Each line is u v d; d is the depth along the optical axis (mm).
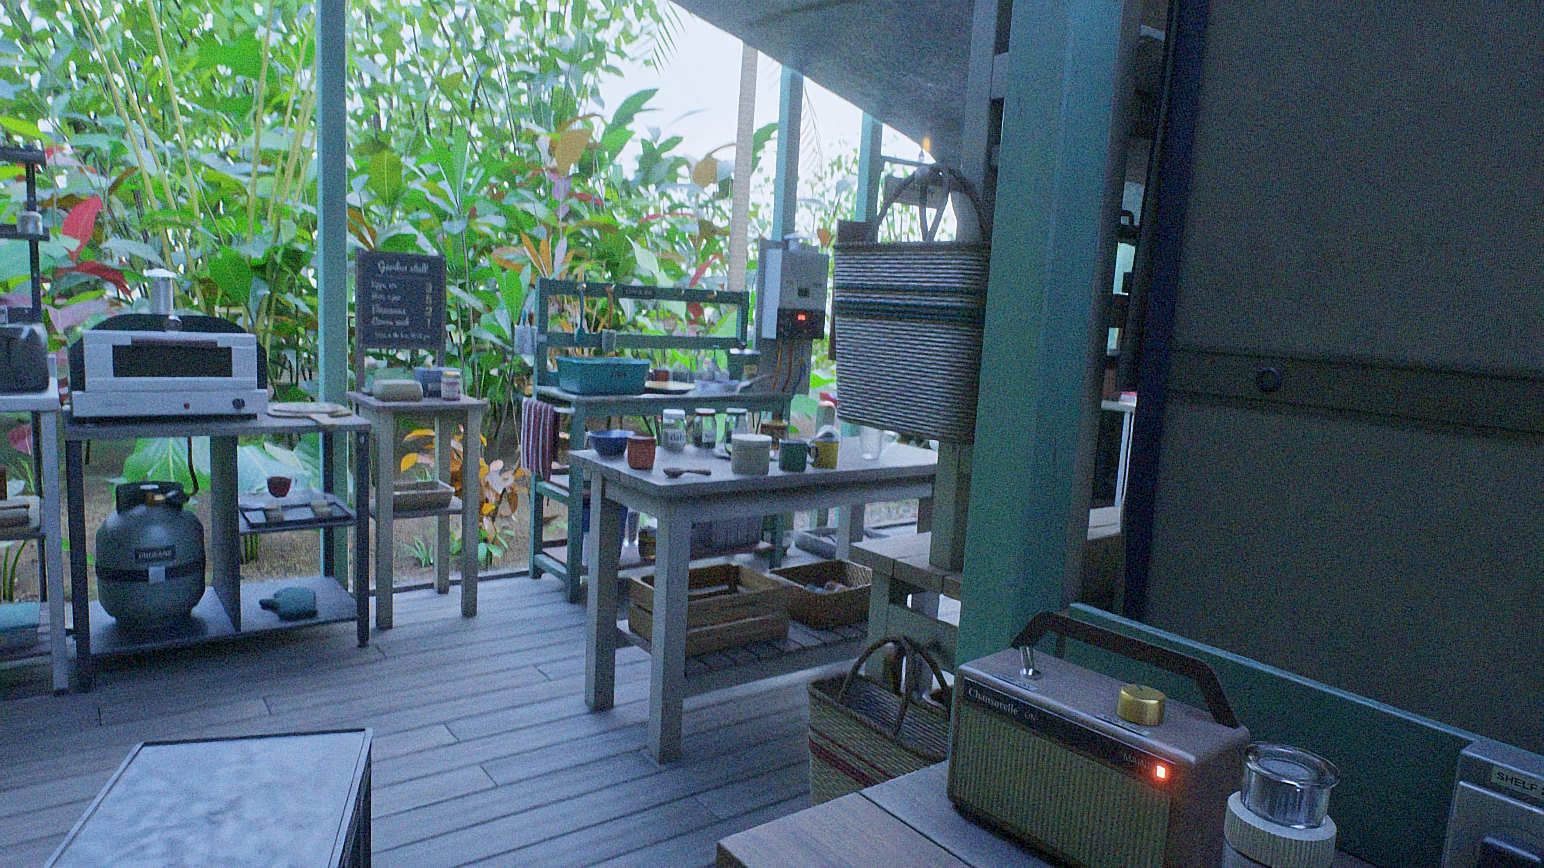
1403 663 986
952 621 4038
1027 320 1098
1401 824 763
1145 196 1182
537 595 4062
